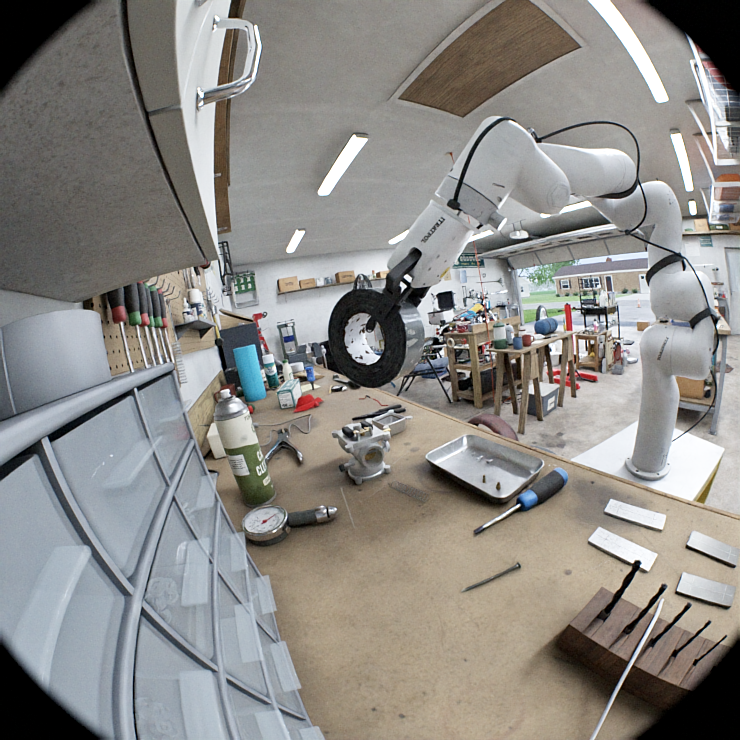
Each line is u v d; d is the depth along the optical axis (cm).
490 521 32.6
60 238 10.9
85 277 19.7
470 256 826.2
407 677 14.4
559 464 41.3
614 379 273.1
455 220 27.5
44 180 5.2
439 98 145.8
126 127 6.3
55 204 7.5
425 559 30.0
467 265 823.5
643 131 114.0
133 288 39.2
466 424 67.3
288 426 88.3
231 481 56.6
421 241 29.5
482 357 330.6
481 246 817.4
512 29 60.4
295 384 117.7
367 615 22.8
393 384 444.6
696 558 10.4
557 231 621.3
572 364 249.4
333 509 40.8
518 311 866.8
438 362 343.1
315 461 62.4
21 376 6.6
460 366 311.9
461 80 121.6
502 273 893.9
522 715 6.8
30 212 6.1
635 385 237.4
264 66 91.7
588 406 230.8
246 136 160.5
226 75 43.8
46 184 5.5
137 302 40.4
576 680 7.8
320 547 35.0
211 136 25.9
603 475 34.0
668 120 74.3
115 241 16.5
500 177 24.1
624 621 9.1
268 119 147.4
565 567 21.7
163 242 21.5
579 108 123.7
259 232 398.2
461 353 582.1
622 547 19.5
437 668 14.8
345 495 47.6
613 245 514.8
